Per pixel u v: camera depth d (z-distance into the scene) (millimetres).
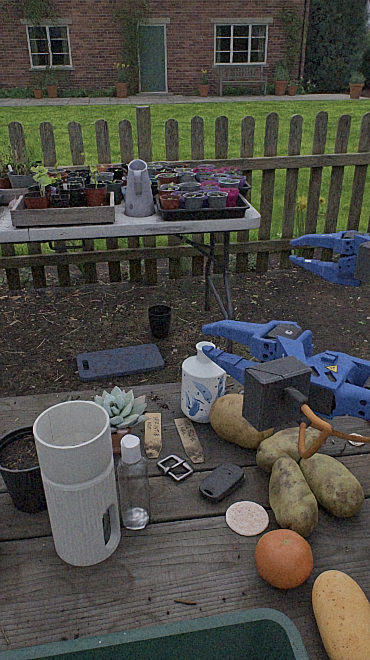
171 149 2976
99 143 2896
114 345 2643
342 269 669
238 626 481
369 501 678
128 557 607
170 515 661
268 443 712
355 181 3256
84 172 2575
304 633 525
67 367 2458
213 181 2296
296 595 562
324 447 771
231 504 676
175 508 671
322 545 618
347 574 584
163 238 4050
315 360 427
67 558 597
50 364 2481
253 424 359
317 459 689
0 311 3000
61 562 602
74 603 557
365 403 396
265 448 707
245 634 486
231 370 477
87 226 1971
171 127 2921
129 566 596
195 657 486
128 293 3206
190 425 816
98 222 2013
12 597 563
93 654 464
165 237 4140
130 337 2713
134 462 598
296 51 17100
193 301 3093
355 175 3238
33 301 3109
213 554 609
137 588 571
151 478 719
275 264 3596
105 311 2988
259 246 3309
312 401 408
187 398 802
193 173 2370
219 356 486
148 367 2405
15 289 3207
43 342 2668
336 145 3129
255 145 7969
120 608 551
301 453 360
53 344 2654
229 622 480
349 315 2903
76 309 3012
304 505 608
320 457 691
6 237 1945
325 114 3032
